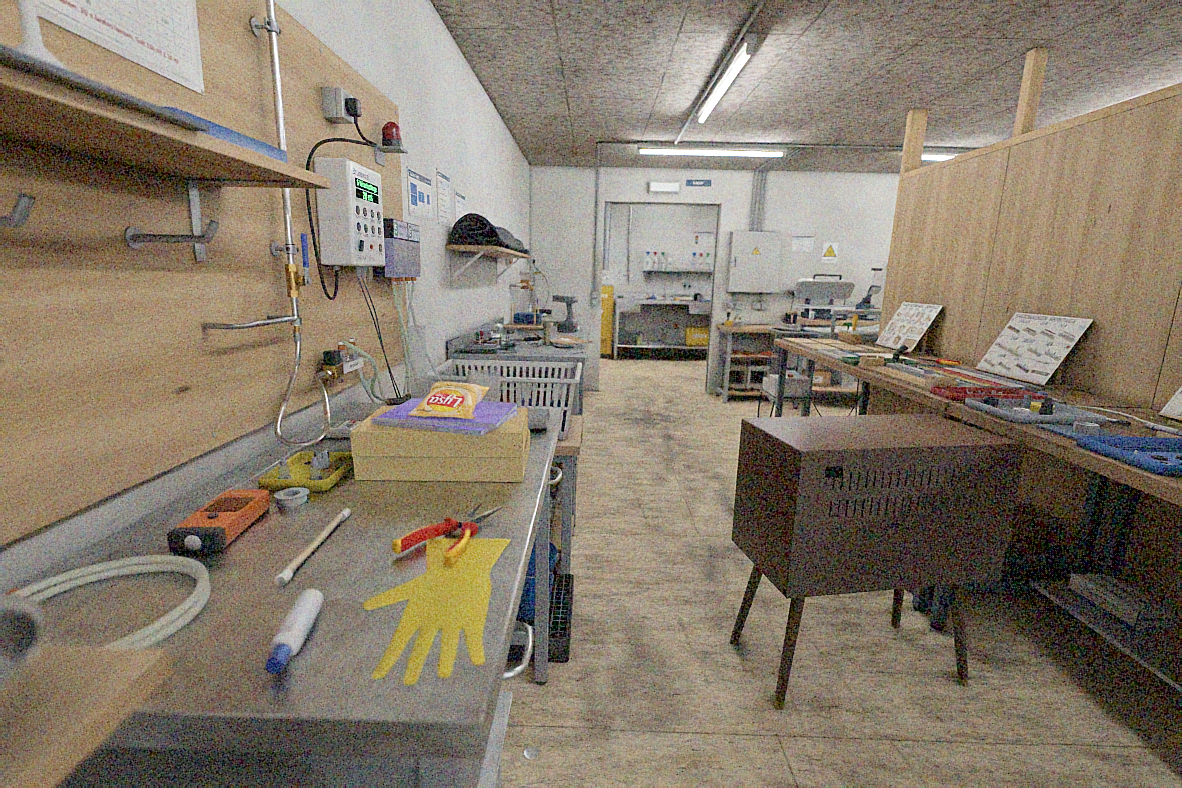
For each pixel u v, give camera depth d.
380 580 0.719
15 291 0.668
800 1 2.238
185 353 0.949
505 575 0.738
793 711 1.704
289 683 0.537
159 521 0.868
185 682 0.535
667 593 2.320
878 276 5.954
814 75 3.046
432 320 2.457
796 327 4.148
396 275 1.727
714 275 6.098
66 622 0.620
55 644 0.584
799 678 1.845
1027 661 1.956
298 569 0.740
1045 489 2.466
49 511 0.717
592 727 1.625
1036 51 2.618
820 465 1.536
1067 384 2.366
